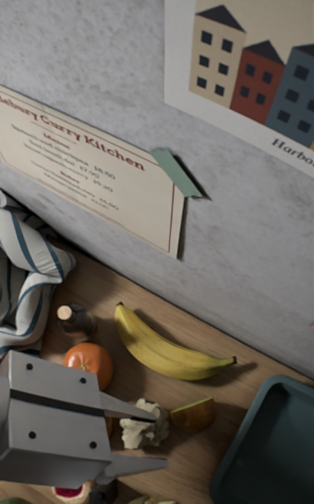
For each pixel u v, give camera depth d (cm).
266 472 42.7
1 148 35.2
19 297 47.2
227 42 12.3
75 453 27.0
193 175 21.5
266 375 48.0
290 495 41.4
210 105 15.6
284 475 42.5
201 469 43.6
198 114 16.6
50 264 47.6
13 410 26.5
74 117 22.9
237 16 11.2
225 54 12.8
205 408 41.8
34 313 47.1
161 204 26.9
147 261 41.6
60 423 28.4
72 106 21.9
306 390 44.2
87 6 14.1
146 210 29.2
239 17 11.2
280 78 12.5
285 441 44.2
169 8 12.2
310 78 11.8
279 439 44.3
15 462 25.2
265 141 15.6
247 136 16.0
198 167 20.5
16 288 51.6
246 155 17.4
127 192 28.2
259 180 18.5
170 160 21.1
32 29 17.1
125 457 32.7
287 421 45.2
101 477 29.7
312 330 32.4
